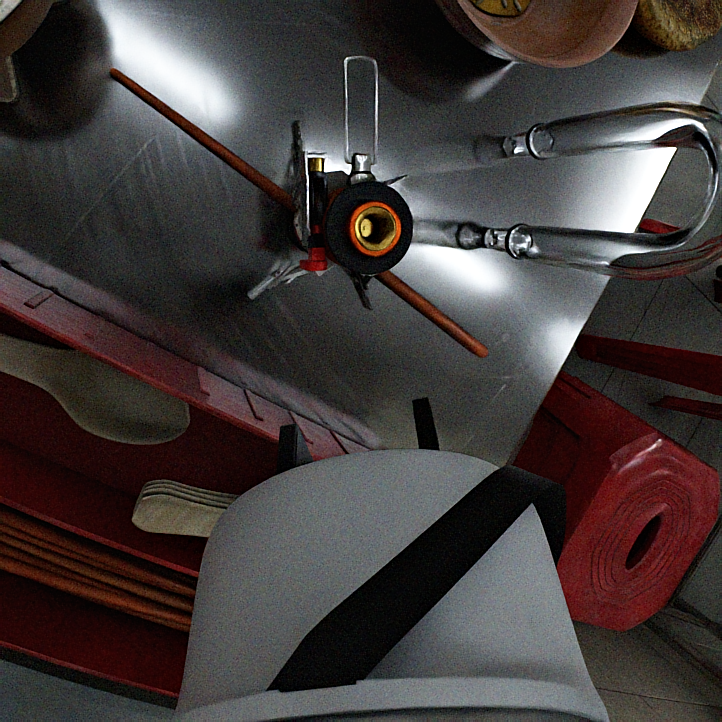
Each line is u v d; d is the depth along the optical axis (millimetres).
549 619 90
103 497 260
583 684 79
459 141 296
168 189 254
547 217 326
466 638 81
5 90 204
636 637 1152
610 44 249
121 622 278
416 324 315
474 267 318
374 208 208
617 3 254
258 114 259
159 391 270
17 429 252
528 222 322
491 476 105
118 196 247
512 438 357
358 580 90
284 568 95
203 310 274
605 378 1352
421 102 284
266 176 268
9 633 224
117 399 264
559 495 116
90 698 303
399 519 98
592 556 699
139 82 237
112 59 231
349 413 315
